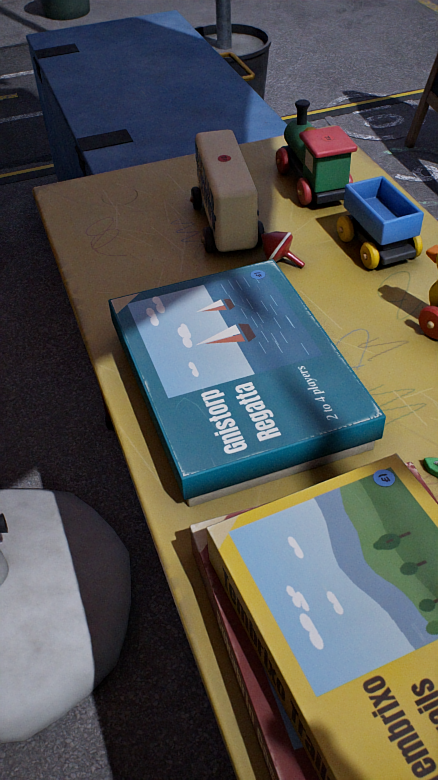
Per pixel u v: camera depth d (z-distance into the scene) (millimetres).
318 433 747
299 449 746
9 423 1617
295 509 635
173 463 738
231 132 1102
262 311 887
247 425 759
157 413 776
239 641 605
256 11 3381
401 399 852
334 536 614
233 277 937
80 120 1615
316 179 1100
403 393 859
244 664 591
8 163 2448
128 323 881
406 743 497
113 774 1102
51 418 1622
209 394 792
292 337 852
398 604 569
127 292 1014
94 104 1670
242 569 596
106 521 1425
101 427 1598
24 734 1115
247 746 590
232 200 984
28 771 1109
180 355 837
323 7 3385
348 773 485
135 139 1541
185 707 1168
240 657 596
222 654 645
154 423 800
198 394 793
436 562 593
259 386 798
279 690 559
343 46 3047
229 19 2333
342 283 1009
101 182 1227
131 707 1171
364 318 956
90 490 1479
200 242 1092
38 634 1145
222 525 626
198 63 1812
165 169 1249
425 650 542
